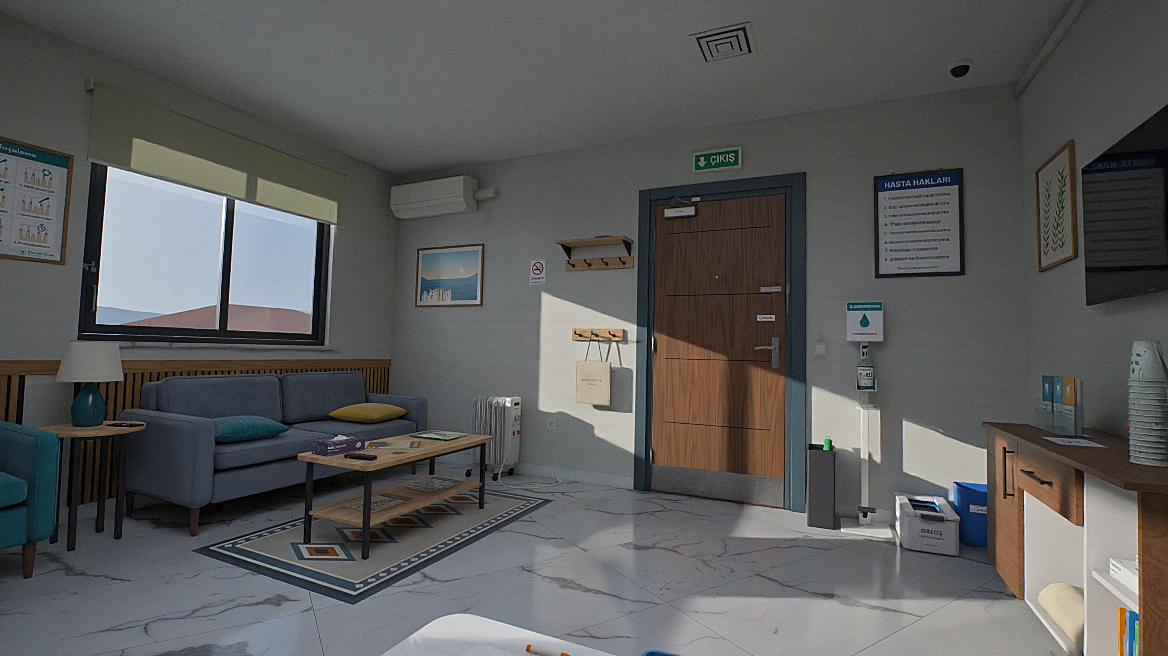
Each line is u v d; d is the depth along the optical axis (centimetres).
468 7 244.9
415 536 270.8
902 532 271.4
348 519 246.5
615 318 391.6
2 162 250.6
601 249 399.8
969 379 296.9
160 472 266.6
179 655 161.4
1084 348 220.5
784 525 303.9
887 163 321.0
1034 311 275.2
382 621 186.7
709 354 360.7
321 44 277.2
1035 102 271.1
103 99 283.2
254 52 285.5
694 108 342.0
